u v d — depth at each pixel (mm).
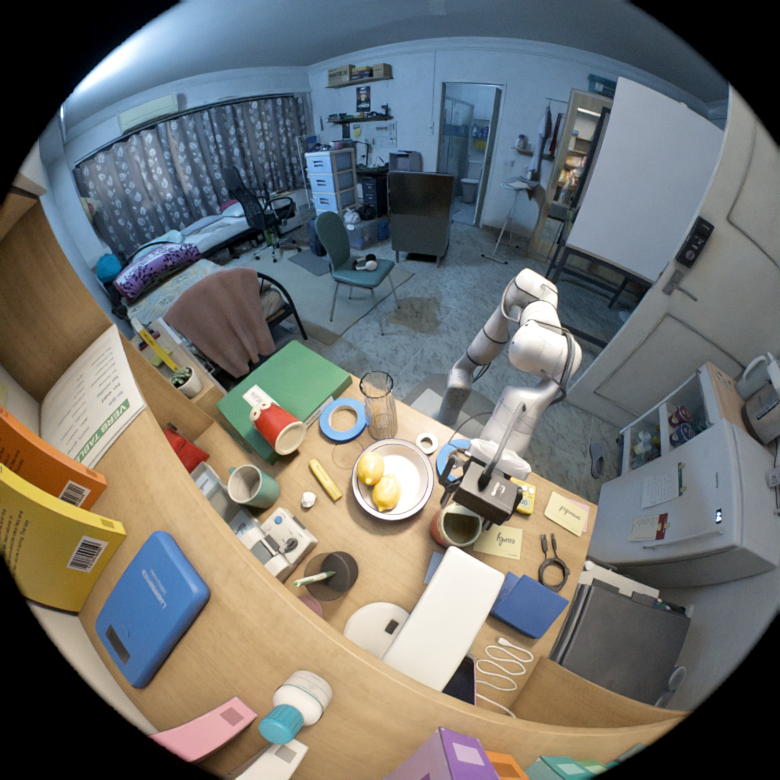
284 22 846
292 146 3205
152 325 810
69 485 107
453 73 1946
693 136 440
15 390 126
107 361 242
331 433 587
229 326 1237
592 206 1049
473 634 152
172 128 1617
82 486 120
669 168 652
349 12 894
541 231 2535
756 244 354
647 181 777
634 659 231
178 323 968
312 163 2179
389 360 1742
